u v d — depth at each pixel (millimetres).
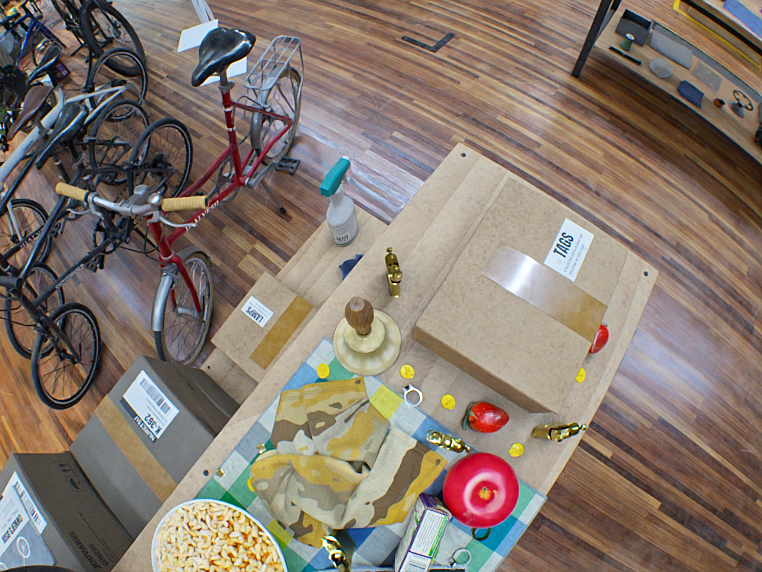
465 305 388
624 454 1262
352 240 986
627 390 1354
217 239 1709
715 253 1535
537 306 382
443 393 428
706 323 1416
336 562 319
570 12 2261
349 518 358
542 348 367
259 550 305
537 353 366
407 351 449
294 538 372
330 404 421
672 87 1659
